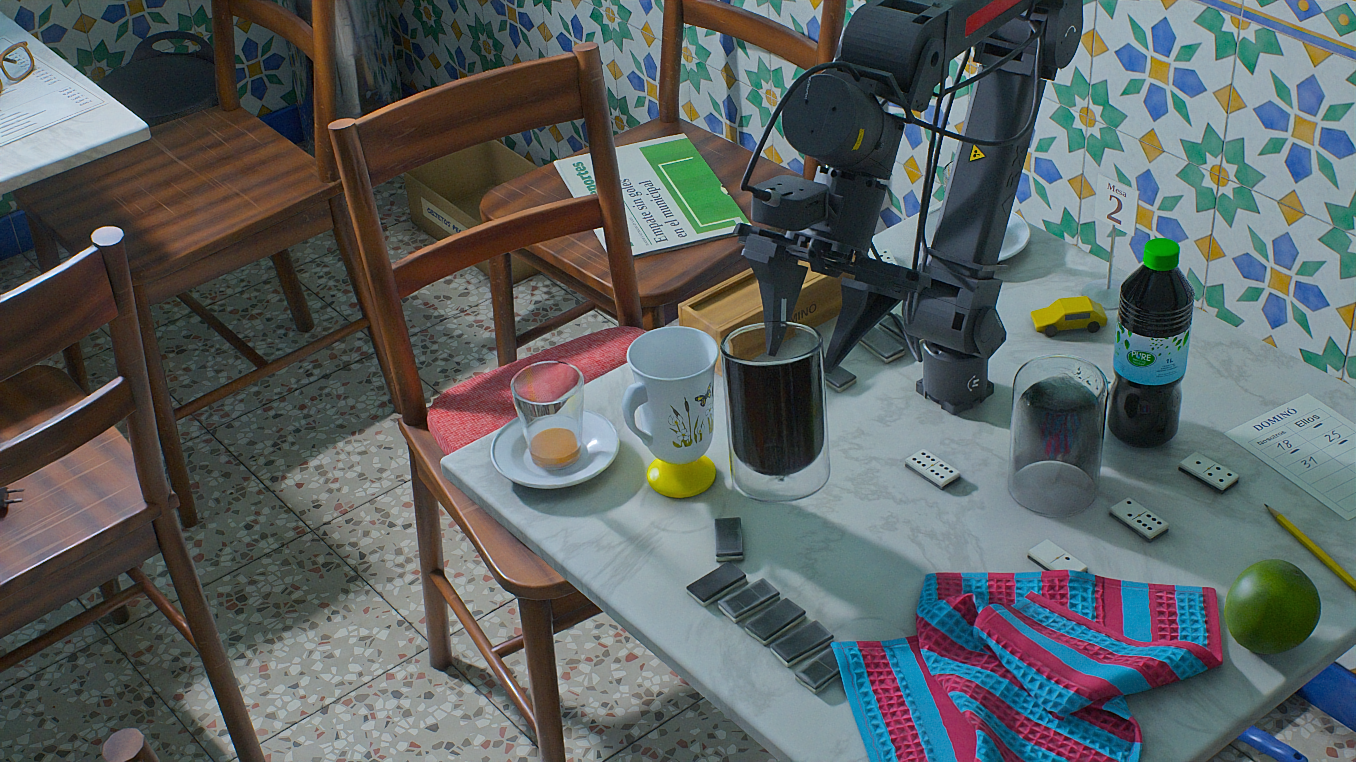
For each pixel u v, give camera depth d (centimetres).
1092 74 231.0
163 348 325.6
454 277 338.5
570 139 338.3
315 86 270.6
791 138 142.3
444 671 259.5
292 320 330.3
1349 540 161.9
